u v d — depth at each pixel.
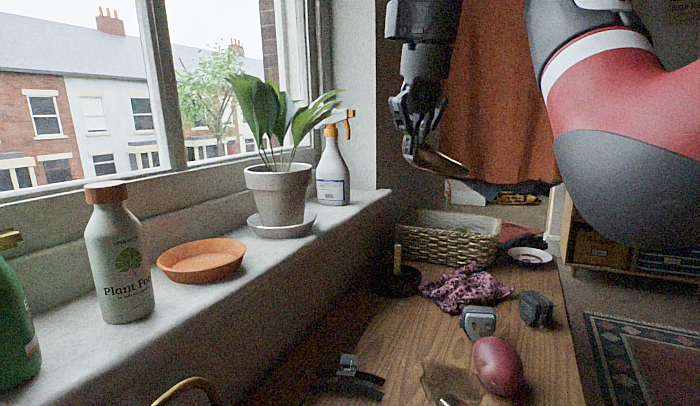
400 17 0.498
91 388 0.304
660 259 2.221
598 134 0.248
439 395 0.517
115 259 0.362
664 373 1.565
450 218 1.080
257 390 0.535
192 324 0.397
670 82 0.222
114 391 0.347
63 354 0.333
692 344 1.750
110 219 0.360
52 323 0.384
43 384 0.296
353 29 0.914
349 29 0.919
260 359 0.580
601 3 0.317
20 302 0.292
